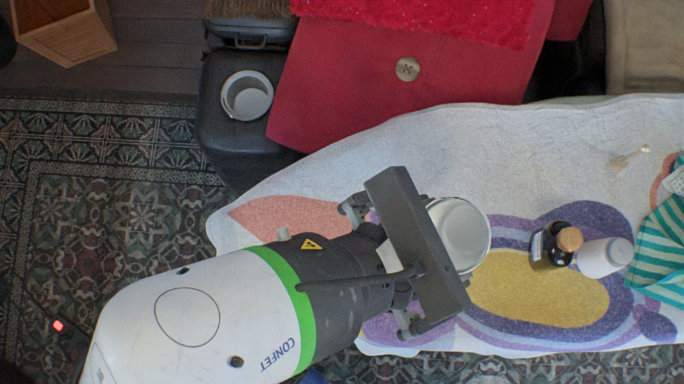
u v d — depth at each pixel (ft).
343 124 3.710
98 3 5.907
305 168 3.178
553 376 5.803
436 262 1.618
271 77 4.227
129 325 1.261
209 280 1.413
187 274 1.422
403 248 1.661
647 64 3.812
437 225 2.249
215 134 4.152
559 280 3.077
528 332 2.986
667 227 3.108
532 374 5.808
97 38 6.032
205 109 4.184
